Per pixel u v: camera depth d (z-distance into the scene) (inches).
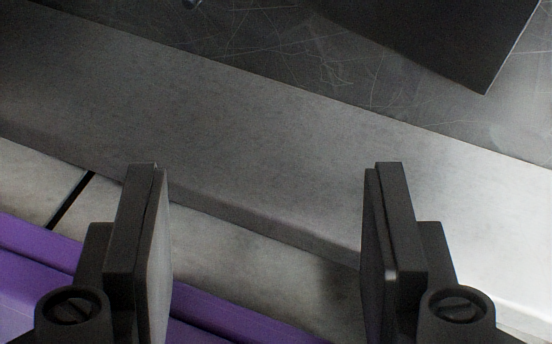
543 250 20.51
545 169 21.99
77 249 11.85
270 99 23.38
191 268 21.94
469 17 17.07
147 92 23.52
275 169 21.94
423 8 17.37
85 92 23.51
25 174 23.78
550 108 20.81
